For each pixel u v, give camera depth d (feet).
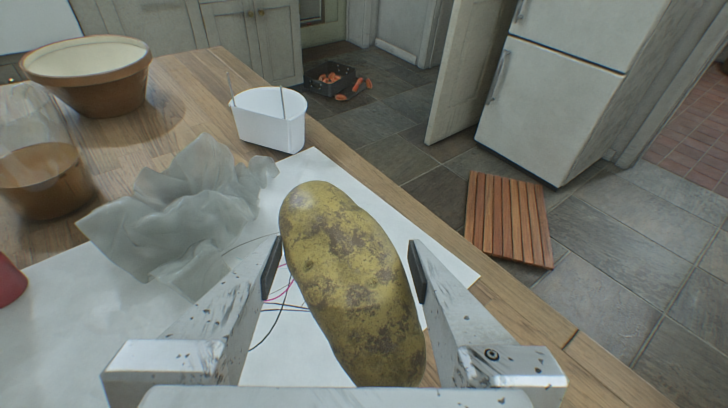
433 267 0.438
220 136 2.123
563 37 5.364
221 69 2.809
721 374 4.264
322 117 8.130
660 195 6.763
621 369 1.229
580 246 5.664
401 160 7.086
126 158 1.915
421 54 10.344
